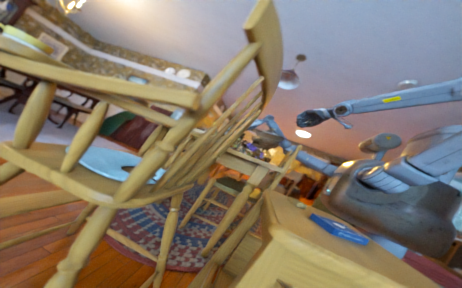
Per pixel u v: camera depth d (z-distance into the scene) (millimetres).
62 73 199
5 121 1586
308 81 2078
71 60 3350
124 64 3315
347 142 3805
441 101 420
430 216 581
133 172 226
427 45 1140
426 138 755
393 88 1646
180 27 2003
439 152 438
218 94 217
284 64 1932
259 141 975
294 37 1503
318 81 2000
